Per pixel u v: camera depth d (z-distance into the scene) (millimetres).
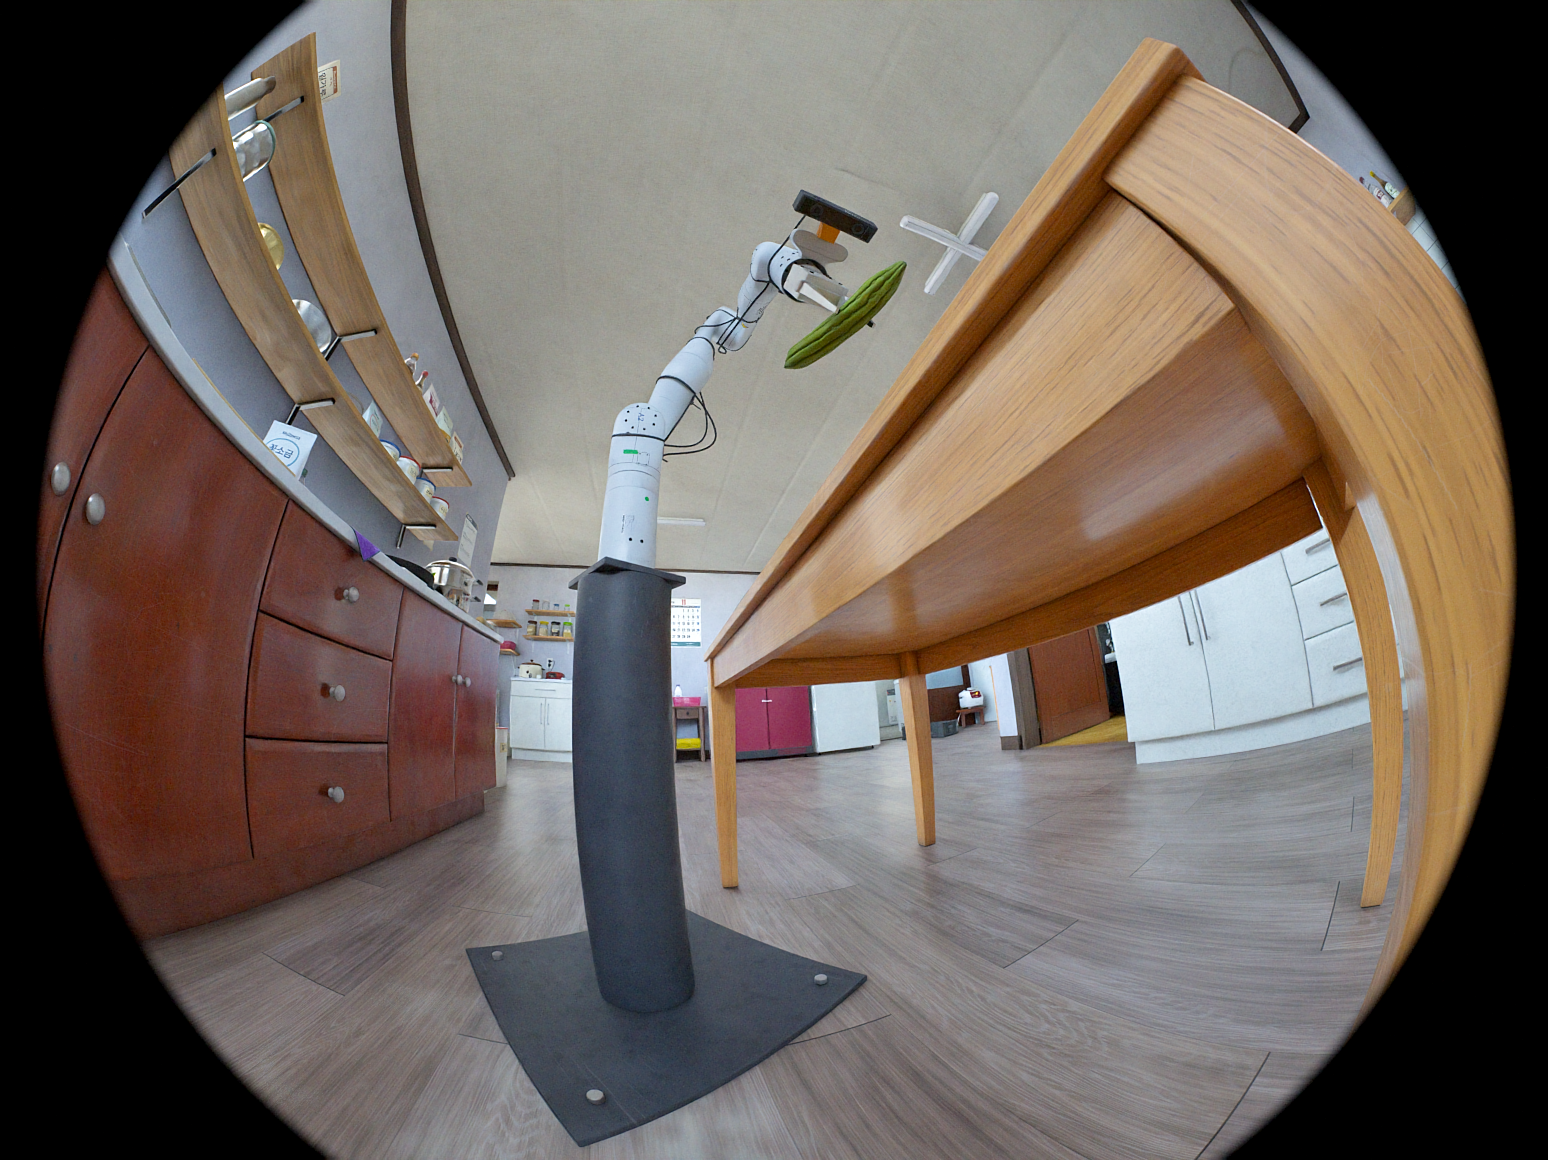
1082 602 651
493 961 370
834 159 1075
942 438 204
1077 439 125
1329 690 452
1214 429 205
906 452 239
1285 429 179
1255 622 764
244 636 296
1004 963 380
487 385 1964
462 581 1462
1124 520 372
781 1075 233
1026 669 2556
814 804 1789
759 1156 112
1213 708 883
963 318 159
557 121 771
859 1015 338
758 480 3312
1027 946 403
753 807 1807
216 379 305
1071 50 401
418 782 814
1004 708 2603
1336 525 187
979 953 427
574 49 515
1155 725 1109
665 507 3606
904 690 1174
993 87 676
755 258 606
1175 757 1031
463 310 1451
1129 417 109
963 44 534
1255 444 210
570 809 1624
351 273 592
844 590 319
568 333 1768
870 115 884
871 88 776
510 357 1820
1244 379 148
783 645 472
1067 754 1829
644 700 511
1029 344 140
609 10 402
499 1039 212
